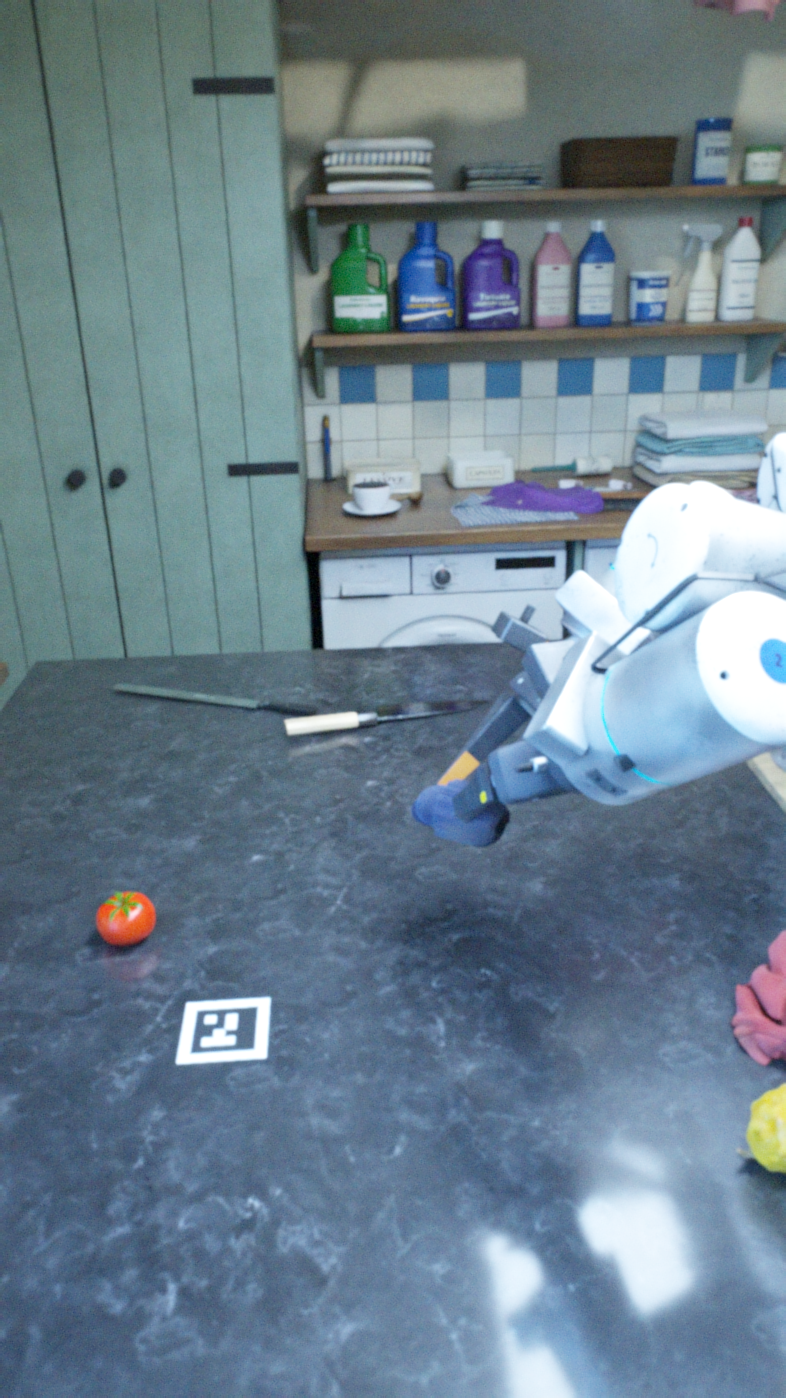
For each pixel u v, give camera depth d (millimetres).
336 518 2493
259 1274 713
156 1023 946
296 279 2714
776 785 1291
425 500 2645
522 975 996
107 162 2048
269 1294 699
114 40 1964
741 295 2677
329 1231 742
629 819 1258
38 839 1248
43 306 2146
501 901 1108
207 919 1091
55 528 2338
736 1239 729
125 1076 886
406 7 2483
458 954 1027
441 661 1747
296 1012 955
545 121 2605
